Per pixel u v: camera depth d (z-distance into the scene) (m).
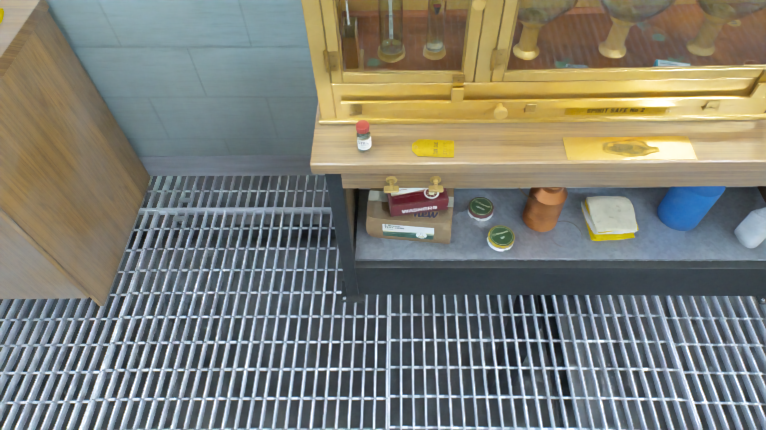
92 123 1.955
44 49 1.705
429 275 1.902
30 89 1.640
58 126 1.767
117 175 2.120
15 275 1.796
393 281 1.941
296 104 2.062
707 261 1.848
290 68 1.923
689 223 1.869
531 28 1.390
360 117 1.432
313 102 2.053
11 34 1.571
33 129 1.650
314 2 1.158
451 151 1.375
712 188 1.767
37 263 1.731
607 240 1.891
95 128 1.974
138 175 2.286
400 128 1.432
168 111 2.102
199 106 2.078
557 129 1.418
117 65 1.925
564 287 1.963
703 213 1.828
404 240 1.908
